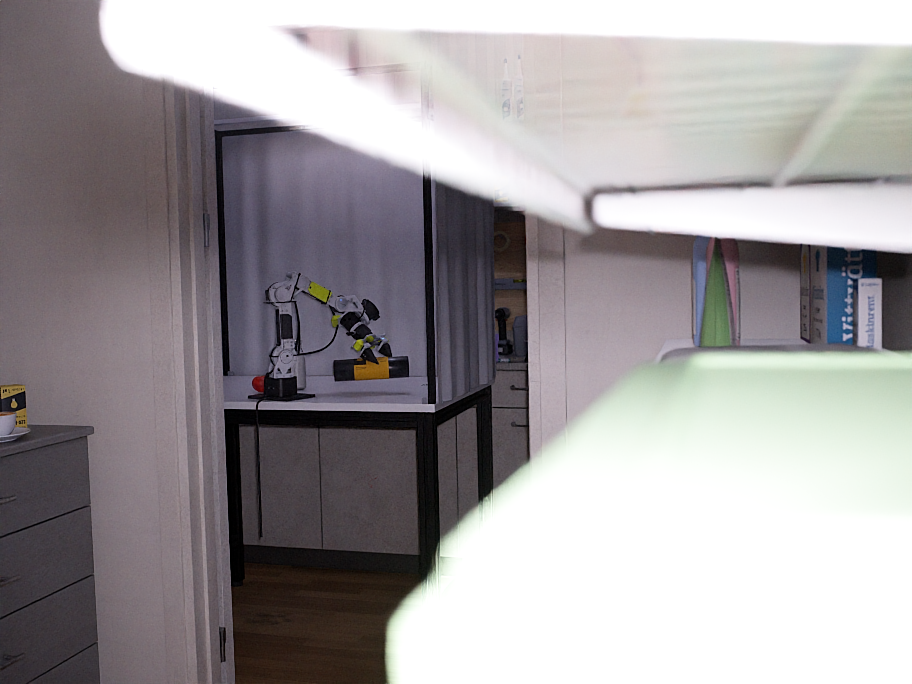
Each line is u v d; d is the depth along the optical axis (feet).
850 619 0.387
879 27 0.999
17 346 8.068
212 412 8.184
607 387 6.707
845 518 0.542
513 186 1.032
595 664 0.402
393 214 11.424
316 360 11.856
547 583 0.446
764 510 0.567
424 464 8.771
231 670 8.378
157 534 7.798
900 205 1.620
